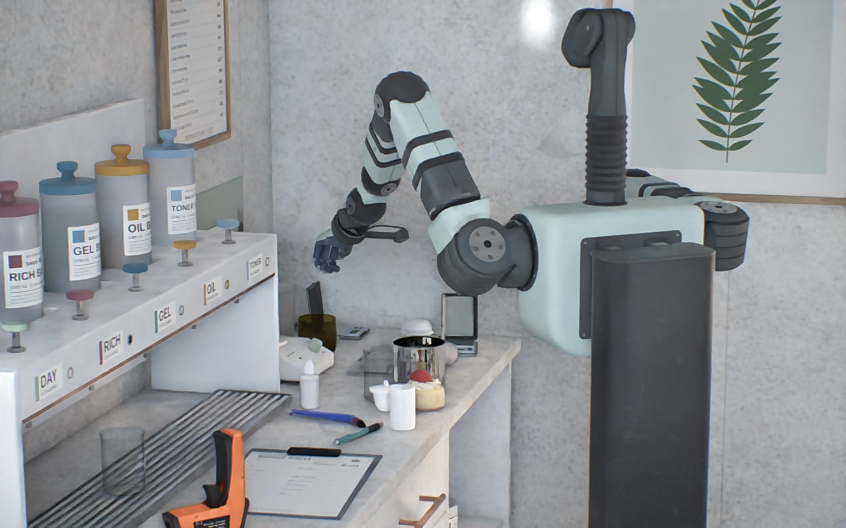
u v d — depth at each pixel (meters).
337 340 3.824
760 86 3.823
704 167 3.889
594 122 2.835
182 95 3.599
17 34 2.977
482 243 2.790
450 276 2.821
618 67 2.812
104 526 2.744
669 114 3.886
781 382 3.952
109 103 3.325
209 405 3.339
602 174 2.841
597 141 2.834
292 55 4.103
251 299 3.398
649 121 3.901
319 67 4.091
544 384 4.098
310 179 4.150
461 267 2.782
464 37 3.988
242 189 3.985
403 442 3.158
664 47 3.861
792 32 3.784
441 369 3.460
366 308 4.176
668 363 2.746
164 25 3.489
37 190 3.003
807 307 3.904
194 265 3.096
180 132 3.599
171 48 3.535
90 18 3.232
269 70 4.121
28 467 3.030
